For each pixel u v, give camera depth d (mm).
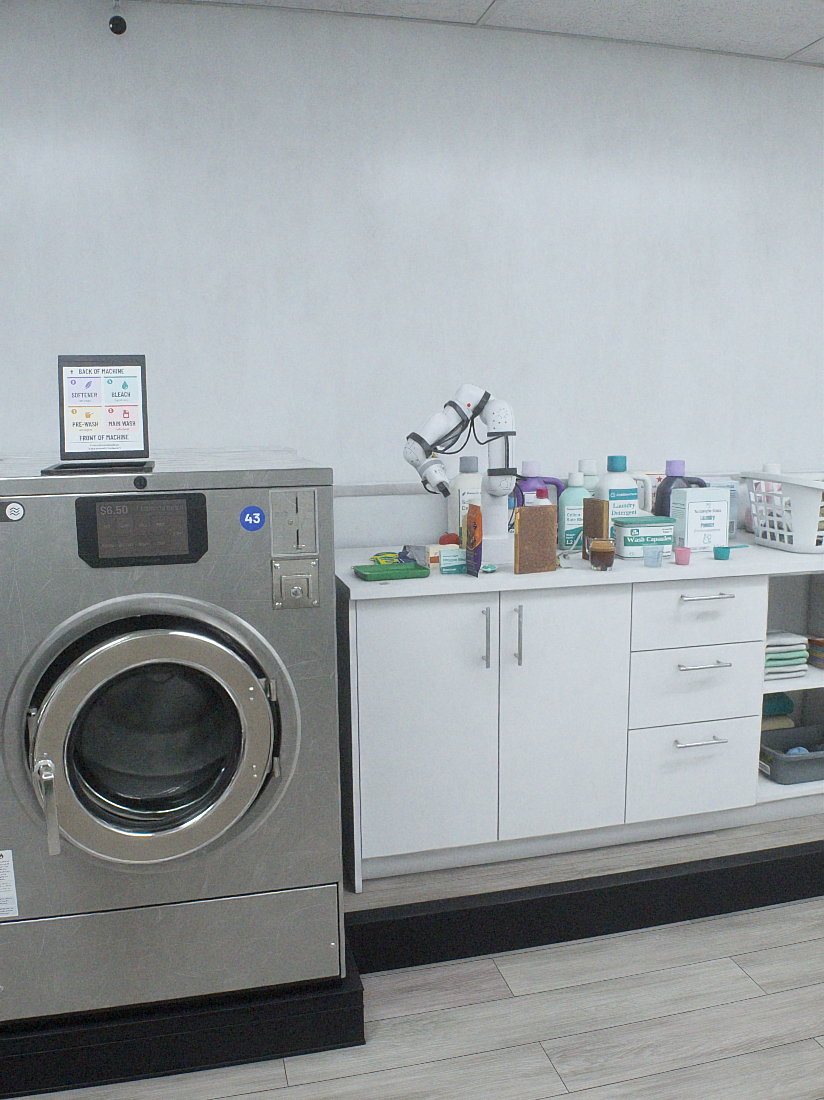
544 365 3313
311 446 3153
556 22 3044
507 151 3170
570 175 3236
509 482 2632
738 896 2673
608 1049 2101
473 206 3169
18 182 2811
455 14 2979
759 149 3398
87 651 1775
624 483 2980
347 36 2985
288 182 3009
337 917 2071
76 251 2882
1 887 1876
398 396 3201
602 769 2677
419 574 2523
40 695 1875
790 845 2765
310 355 3108
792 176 3447
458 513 3036
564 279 3286
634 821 2730
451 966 2444
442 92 3087
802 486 2795
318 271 3074
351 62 3001
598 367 3365
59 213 2854
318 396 3134
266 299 3047
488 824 2612
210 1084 2001
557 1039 2142
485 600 2512
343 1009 2107
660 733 2707
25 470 1981
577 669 2610
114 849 1818
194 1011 2029
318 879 2044
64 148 2829
